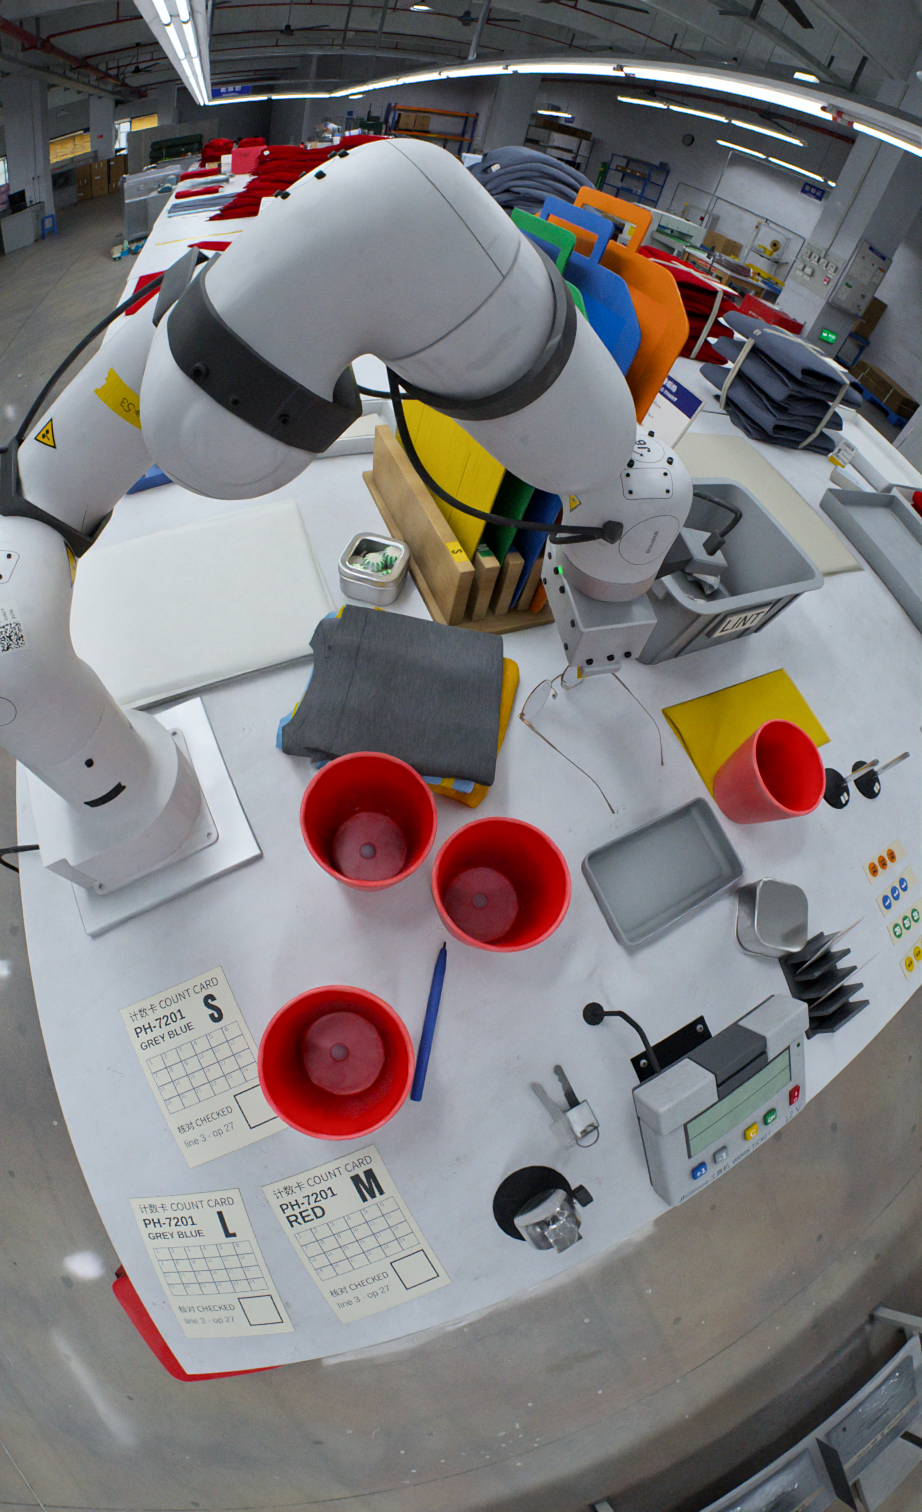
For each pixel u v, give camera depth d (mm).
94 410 218
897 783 660
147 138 7614
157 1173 306
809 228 4990
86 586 532
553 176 1556
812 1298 893
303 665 555
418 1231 329
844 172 2561
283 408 155
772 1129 363
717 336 1280
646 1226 1018
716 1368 771
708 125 5066
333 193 106
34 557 227
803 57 1427
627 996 458
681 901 508
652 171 6781
